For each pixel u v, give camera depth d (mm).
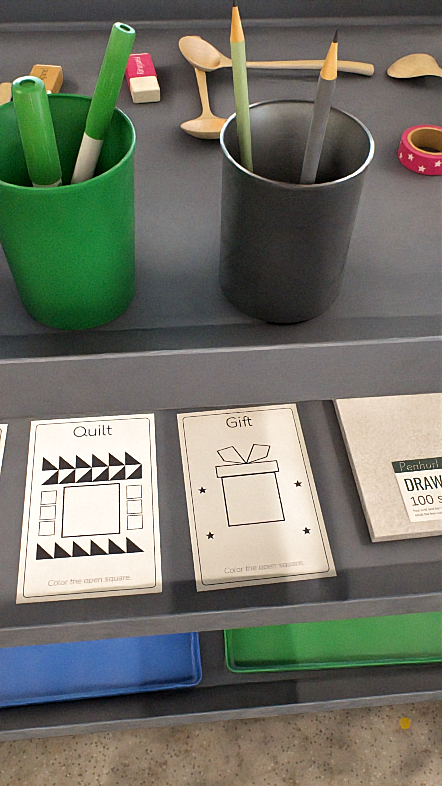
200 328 421
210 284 444
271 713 944
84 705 960
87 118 367
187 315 427
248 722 1048
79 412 378
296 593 693
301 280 395
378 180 514
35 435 797
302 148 411
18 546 715
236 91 359
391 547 726
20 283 397
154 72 574
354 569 710
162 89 582
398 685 986
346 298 439
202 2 635
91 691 967
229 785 997
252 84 590
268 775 1006
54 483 760
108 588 691
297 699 972
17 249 369
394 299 440
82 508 743
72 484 760
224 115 561
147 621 633
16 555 710
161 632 658
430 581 704
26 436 797
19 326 418
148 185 503
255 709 920
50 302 396
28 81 319
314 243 375
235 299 424
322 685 984
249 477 771
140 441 795
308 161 334
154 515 740
